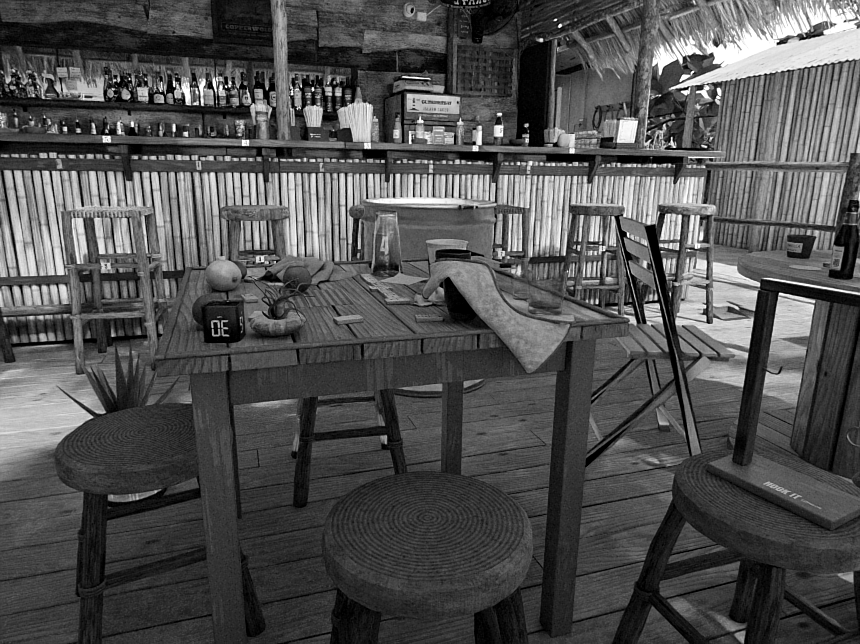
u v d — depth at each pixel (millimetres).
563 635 1365
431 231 2565
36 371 3023
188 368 920
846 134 6661
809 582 1554
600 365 3239
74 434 1290
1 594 1469
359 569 877
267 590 1495
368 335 1050
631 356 2005
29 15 4847
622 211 3774
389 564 884
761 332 1090
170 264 3537
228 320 985
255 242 3662
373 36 5723
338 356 992
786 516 1022
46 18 4888
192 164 3436
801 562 958
